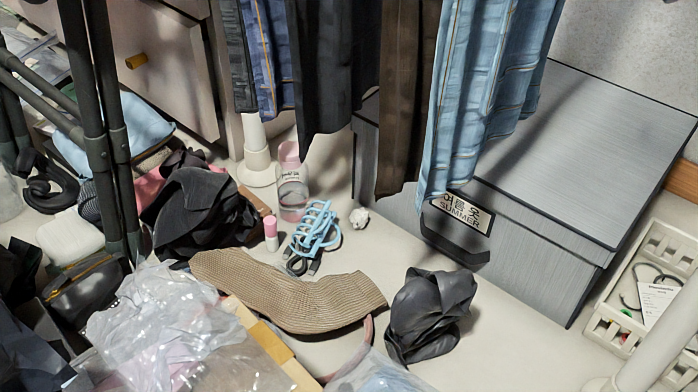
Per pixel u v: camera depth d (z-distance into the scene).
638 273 0.812
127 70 0.949
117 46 0.924
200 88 0.816
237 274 0.743
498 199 0.691
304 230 0.858
